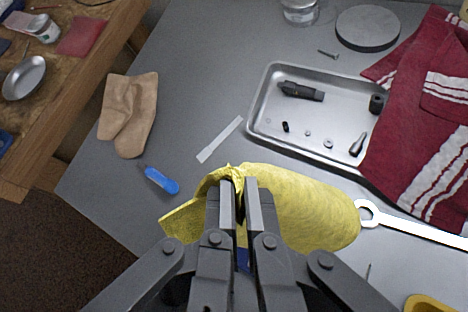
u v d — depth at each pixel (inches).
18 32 45.85
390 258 16.65
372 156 18.45
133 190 24.38
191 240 6.83
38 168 32.69
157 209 22.80
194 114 26.43
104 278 53.29
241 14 31.34
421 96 19.82
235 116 24.92
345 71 23.76
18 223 66.08
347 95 22.58
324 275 4.21
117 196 24.58
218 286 4.02
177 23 34.09
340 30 25.08
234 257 5.25
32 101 35.32
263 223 5.37
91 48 37.13
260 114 24.15
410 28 23.88
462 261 15.61
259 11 30.68
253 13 30.82
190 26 33.05
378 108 20.35
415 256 16.34
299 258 4.69
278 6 30.15
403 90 19.88
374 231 17.55
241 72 27.20
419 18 24.09
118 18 38.77
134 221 22.90
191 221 6.85
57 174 37.95
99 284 53.01
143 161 25.57
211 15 32.86
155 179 22.48
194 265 4.75
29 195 69.33
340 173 19.86
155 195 23.49
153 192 23.68
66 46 38.73
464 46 21.03
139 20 41.99
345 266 4.30
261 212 5.61
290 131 22.56
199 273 4.42
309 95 22.90
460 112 18.56
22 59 40.99
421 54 21.33
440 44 21.49
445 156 17.73
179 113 27.05
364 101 21.89
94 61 36.63
